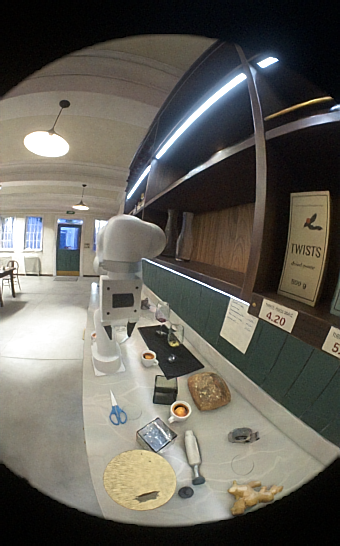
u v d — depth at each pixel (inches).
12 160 55.57
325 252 5.87
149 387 19.39
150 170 30.28
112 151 74.25
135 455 7.43
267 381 15.13
